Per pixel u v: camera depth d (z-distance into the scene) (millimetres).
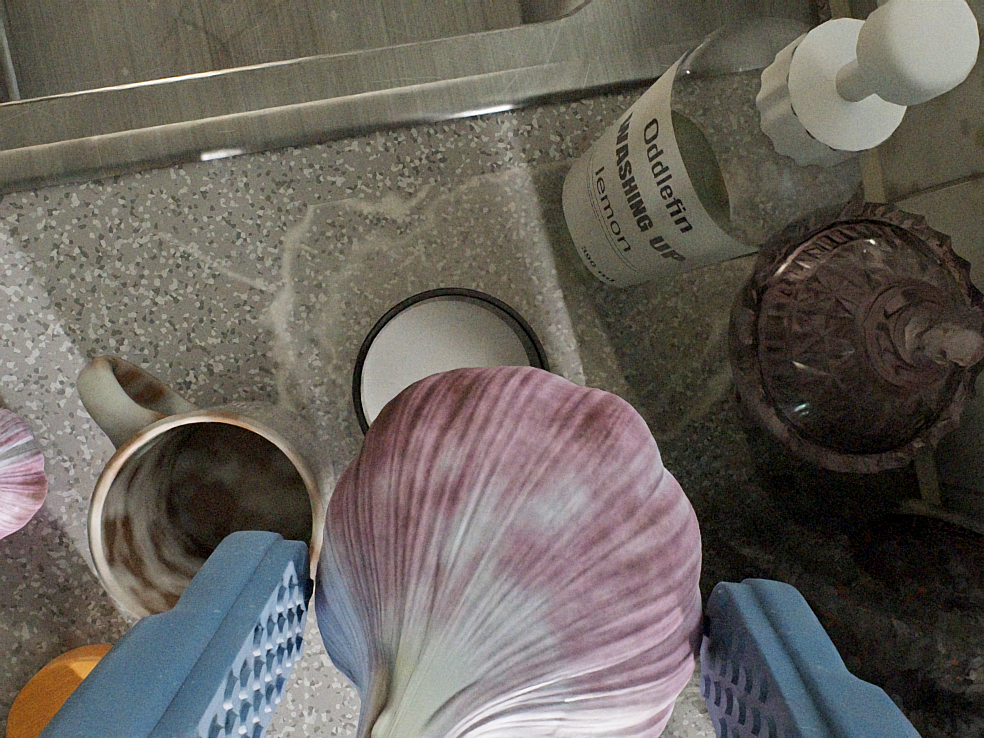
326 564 102
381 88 371
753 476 404
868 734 73
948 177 361
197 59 523
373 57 371
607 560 88
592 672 88
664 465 397
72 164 350
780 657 85
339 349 372
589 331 390
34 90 508
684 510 98
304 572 104
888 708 78
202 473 357
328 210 371
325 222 371
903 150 387
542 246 386
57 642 355
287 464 362
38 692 338
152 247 359
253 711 83
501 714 86
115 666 73
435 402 98
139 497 309
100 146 352
